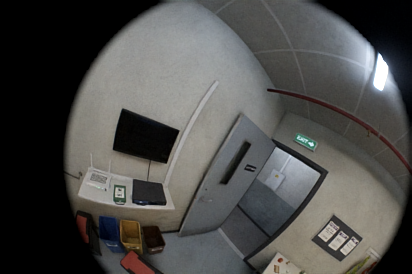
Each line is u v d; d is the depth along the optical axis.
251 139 1.237
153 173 0.785
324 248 0.813
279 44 0.492
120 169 0.529
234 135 1.050
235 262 1.363
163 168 0.840
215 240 1.690
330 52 0.276
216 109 0.912
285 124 1.648
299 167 2.507
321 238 0.906
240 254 1.595
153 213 0.943
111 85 0.223
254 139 1.271
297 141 1.431
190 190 1.192
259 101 1.184
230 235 2.011
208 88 0.753
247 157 1.359
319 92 0.757
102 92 0.186
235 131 1.033
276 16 0.216
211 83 0.742
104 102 0.239
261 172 3.125
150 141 0.600
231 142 1.072
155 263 0.646
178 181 1.020
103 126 0.305
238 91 0.942
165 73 0.474
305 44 0.356
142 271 0.288
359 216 0.650
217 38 0.494
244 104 1.076
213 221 1.686
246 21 0.346
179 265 0.850
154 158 0.676
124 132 0.427
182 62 0.498
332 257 0.668
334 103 0.717
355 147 0.896
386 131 0.269
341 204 0.898
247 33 0.491
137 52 0.223
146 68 0.356
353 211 0.744
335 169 1.064
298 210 1.246
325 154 1.190
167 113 0.653
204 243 1.496
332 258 0.659
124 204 0.426
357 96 0.396
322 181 1.143
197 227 1.479
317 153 1.266
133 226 0.710
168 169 0.870
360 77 0.236
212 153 1.148
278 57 0.656
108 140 0.377
